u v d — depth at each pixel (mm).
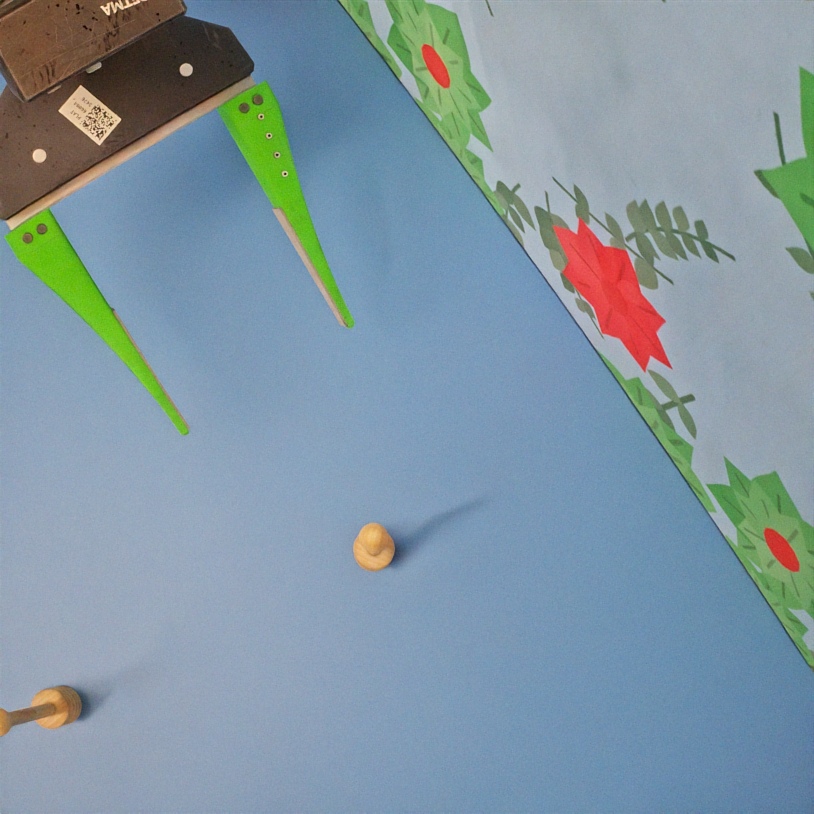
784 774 522
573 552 540
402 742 516
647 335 488
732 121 321
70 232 561
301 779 510
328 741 514
